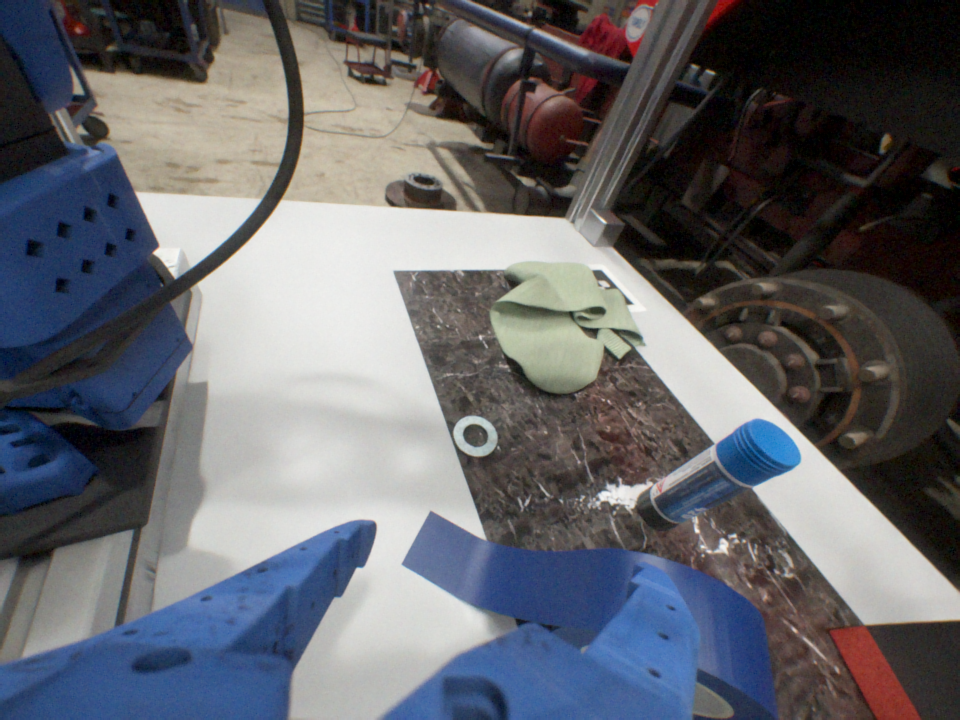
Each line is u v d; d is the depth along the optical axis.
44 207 0.074
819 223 0.981
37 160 0.078
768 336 0.587
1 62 0.069
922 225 0.897
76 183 0.080
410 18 2.859
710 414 0.305
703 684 0.112
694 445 0.274
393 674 0.145
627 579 0.128
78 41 2.136
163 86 2.348
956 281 0.887
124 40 2.342
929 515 1.357
